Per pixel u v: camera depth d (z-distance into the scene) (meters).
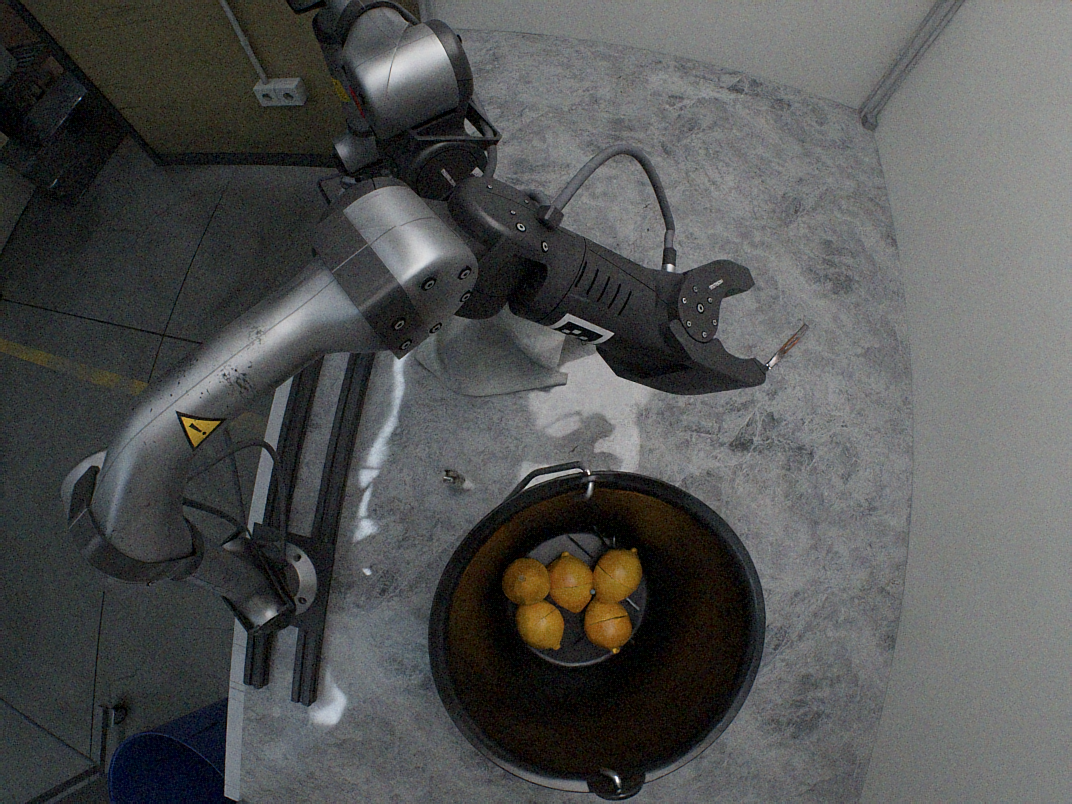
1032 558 0.418
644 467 0.711
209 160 1.738
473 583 0.490
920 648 0.577
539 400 0.733
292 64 1.215
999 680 0.412
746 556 0.428
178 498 0.217
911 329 0.760
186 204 1.722
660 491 0.446
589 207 0.811
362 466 0.708
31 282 1.651
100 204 1.743
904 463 0.712
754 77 0.909
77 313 1.609
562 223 0.803
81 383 1.535
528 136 0.848
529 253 0.279
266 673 0.618
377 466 0.708
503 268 0.286
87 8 0.917
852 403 0.736
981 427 0.556
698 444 0.720
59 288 1.640
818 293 0.782
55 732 1.191
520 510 0.443
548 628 0.593
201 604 1.362
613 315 0.323
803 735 0.608
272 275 1.636
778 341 0.759
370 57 0.251
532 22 0.893
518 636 0.646
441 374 0.725
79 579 1.353
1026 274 0.481
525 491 0.439
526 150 0.839
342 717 0.617
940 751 0.459
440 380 0.731
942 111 0.643
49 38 0.994
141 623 1.331
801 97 0.900
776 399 0.737
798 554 0.680
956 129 0.612
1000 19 0.468
